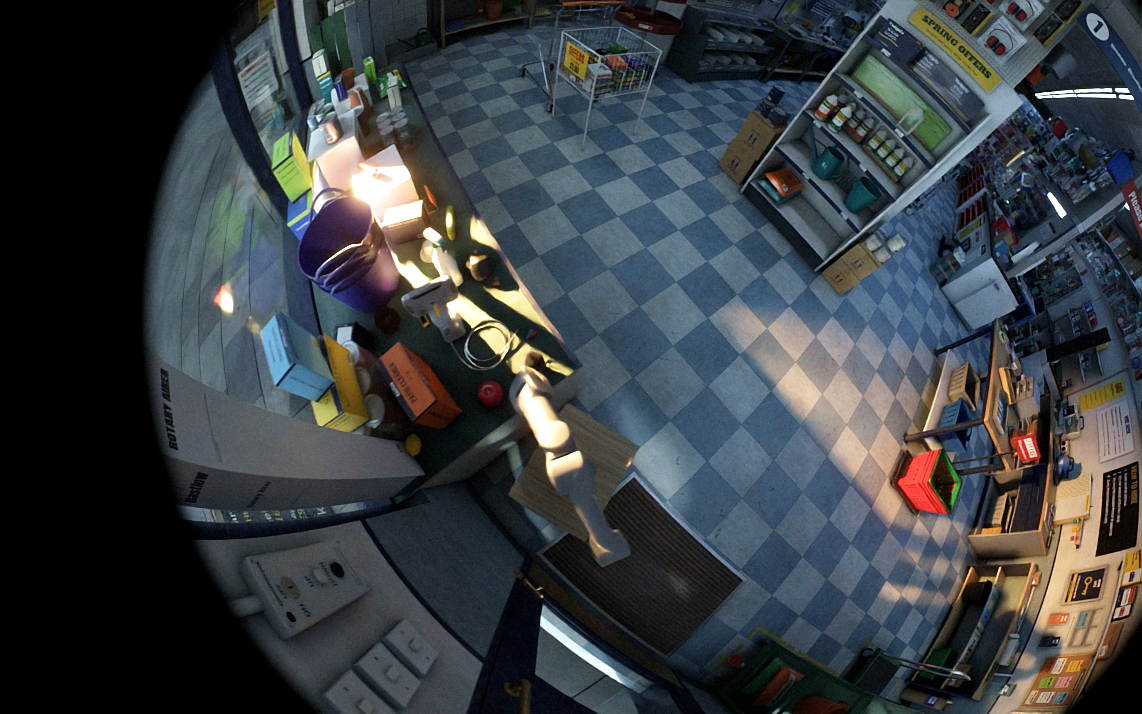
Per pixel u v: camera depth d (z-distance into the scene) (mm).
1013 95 1051
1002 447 1502
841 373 2216
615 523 1354
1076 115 1828
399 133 983
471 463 986
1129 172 716
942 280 3404
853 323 2476
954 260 3145
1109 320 2105
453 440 796
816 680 799
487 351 946
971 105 1259
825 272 2536
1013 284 2672
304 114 841
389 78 1015
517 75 2405
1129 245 1835
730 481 1636
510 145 2032
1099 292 2540
